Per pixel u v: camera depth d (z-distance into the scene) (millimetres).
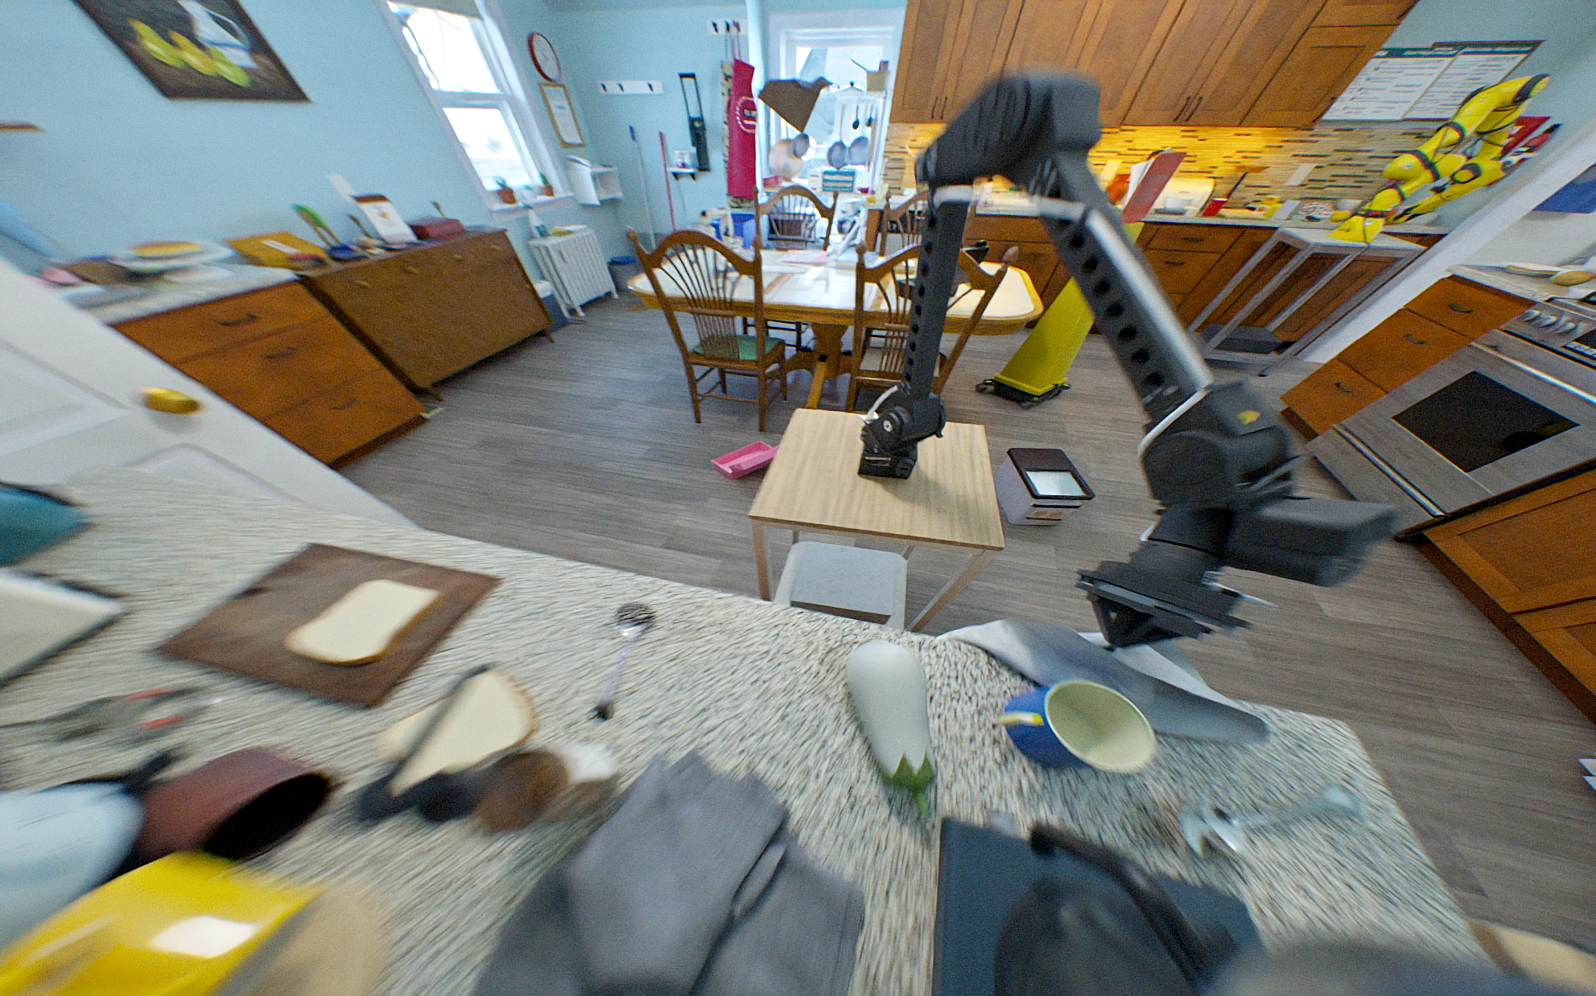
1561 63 2078
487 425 2294
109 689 433
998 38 2270
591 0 2692
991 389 2628
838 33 2823
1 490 541
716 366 1969
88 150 1470
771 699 429
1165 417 329
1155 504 1857
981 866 308
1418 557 1641
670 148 3308
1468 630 1408
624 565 1590
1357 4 1946
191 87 1619
